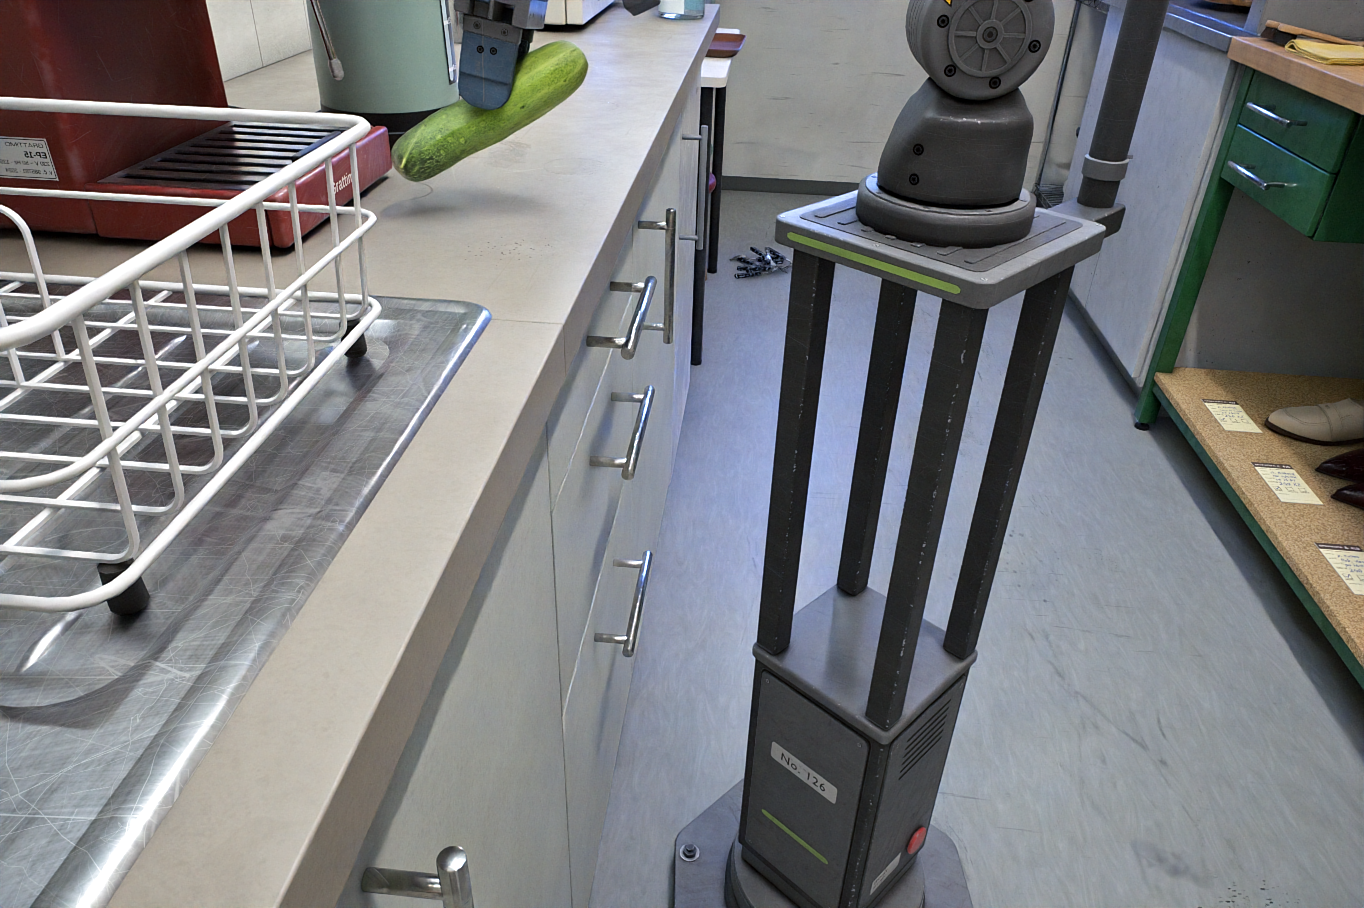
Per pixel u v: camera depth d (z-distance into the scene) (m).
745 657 1.614
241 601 0.354
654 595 1.745
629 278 1.066
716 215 3.039
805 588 1.773
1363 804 1.389
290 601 0.353
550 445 0.697
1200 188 2.089
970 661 0.969
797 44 3.644
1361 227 1.643
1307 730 1.508
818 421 2.314
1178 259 2.172
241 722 0.307
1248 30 1.960
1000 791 1.391
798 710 0.960
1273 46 1.811
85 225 0.665
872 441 0.945
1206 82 2.057
